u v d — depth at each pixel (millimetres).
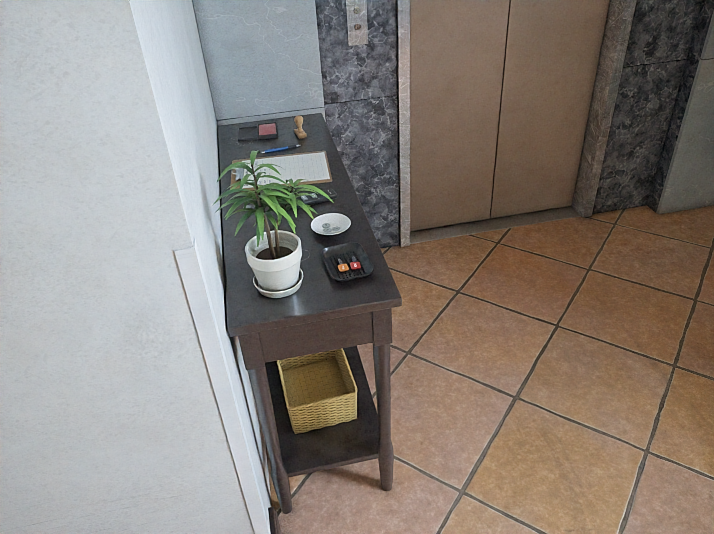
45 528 1355
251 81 2264
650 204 3153
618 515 1775
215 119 2285
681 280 2658
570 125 2913
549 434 2022
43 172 892
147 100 865
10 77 809
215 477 1380
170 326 1106
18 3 762
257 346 1405
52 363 1096
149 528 1436
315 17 2181
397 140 2647
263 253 1416
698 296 2567
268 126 2214
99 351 1103
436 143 2811
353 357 2106
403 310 2580
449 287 2695
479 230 3059
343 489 1888
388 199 2813
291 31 2191
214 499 1426
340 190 1820
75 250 976
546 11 2560
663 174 3012
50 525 1352
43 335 1057
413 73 2591
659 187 3059
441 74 2621
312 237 1614
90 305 1042
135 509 1384
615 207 3144
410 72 2585
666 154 2966
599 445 1977
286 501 1786
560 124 2897
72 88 834
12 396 1120
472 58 2609
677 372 2221
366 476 1922
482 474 1909
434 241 3000
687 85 2748
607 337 2387
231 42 2168
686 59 2728
